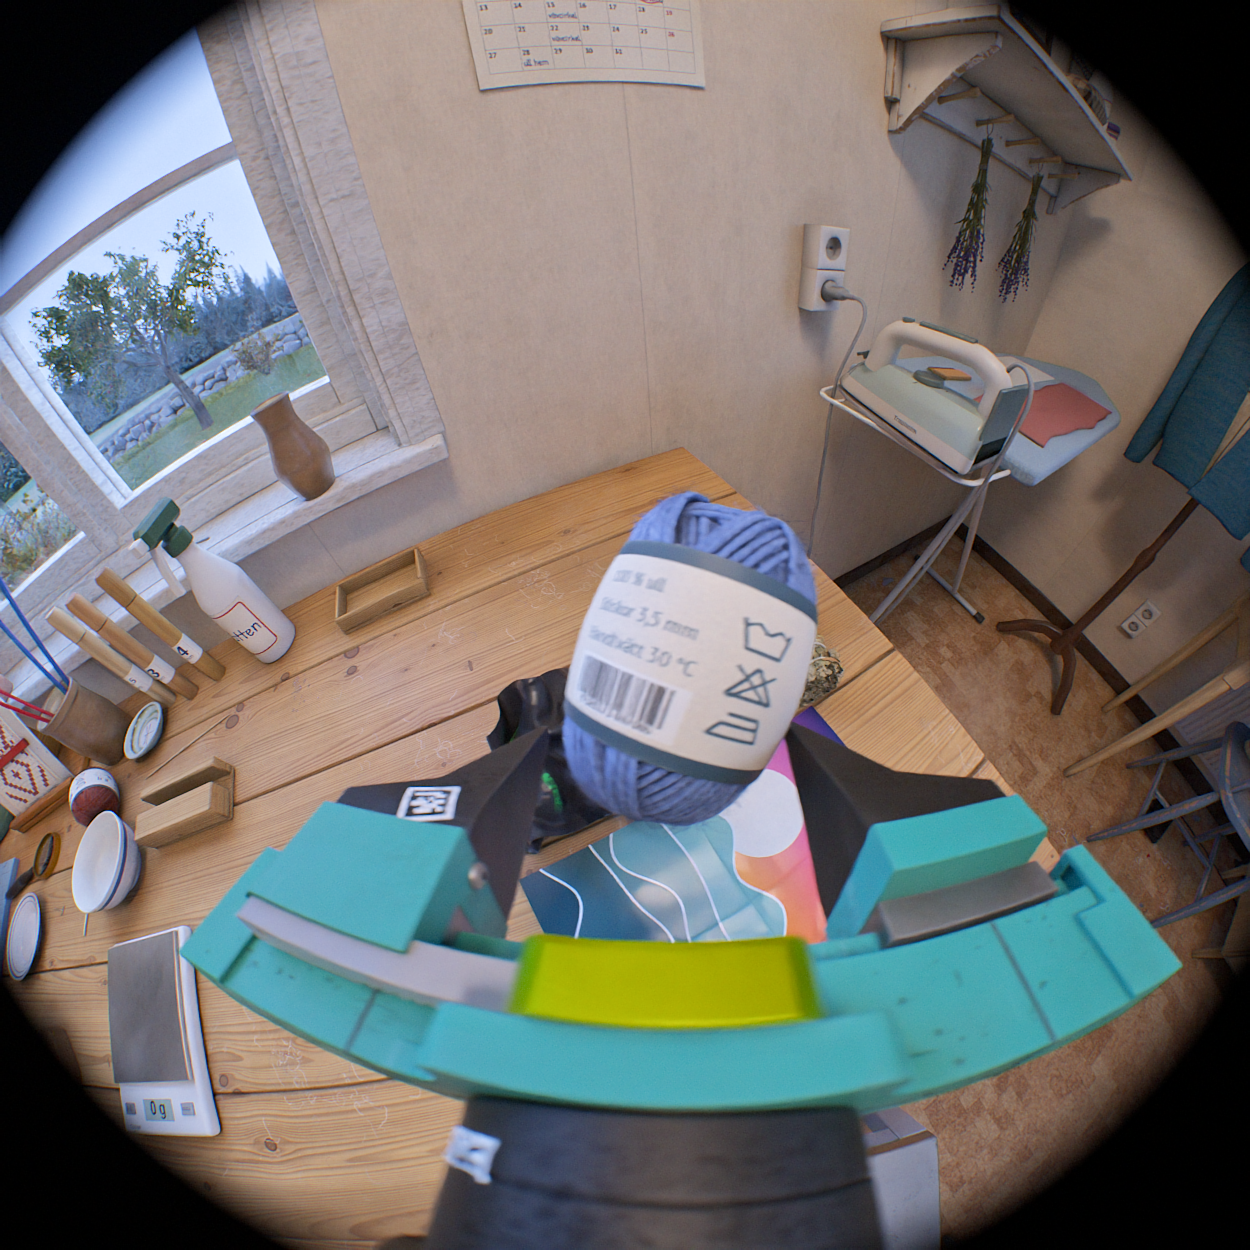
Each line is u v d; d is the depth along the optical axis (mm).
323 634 468
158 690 390
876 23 193
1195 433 381
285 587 512
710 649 98
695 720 98
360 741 370
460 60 182
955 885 53
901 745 316
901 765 305
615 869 285
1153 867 548
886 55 231
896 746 316
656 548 111
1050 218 505
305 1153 118
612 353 504
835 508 1017
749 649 99
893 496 1123
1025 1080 365
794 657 105
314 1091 157
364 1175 116
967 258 496
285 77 127
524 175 297
